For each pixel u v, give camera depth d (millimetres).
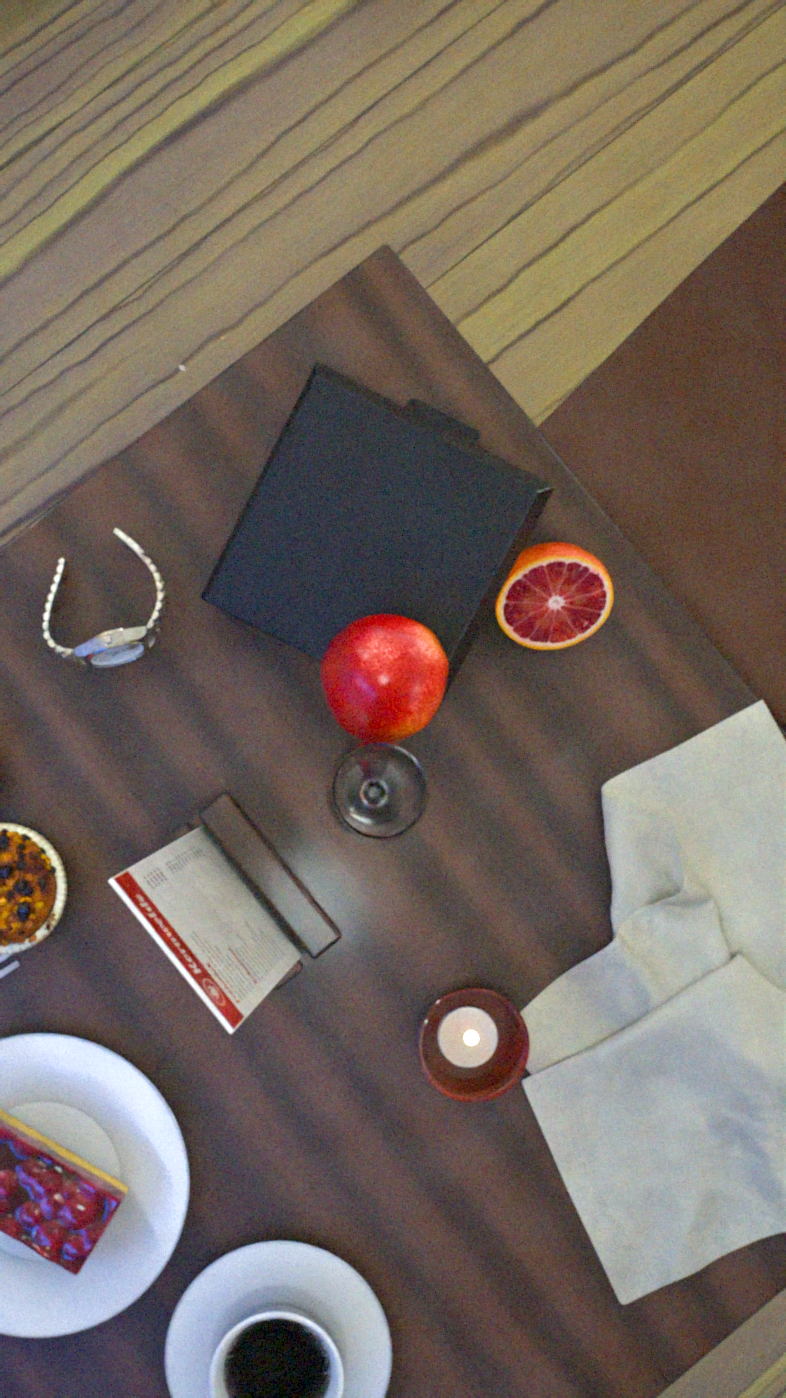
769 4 2012
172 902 1037
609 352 1985
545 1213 1191
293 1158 1189
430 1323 1185
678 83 2004
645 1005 1177
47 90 1985
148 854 1198
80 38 1989
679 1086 1186
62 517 1209
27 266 1972
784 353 1520
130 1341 1179
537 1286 1188
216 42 1993
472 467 1104
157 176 1982
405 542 1114
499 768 1207
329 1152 1190
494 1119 1194
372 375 1221
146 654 1205
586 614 1185
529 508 1105
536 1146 1194
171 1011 1192
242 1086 1191
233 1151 1188
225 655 1207
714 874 1205
